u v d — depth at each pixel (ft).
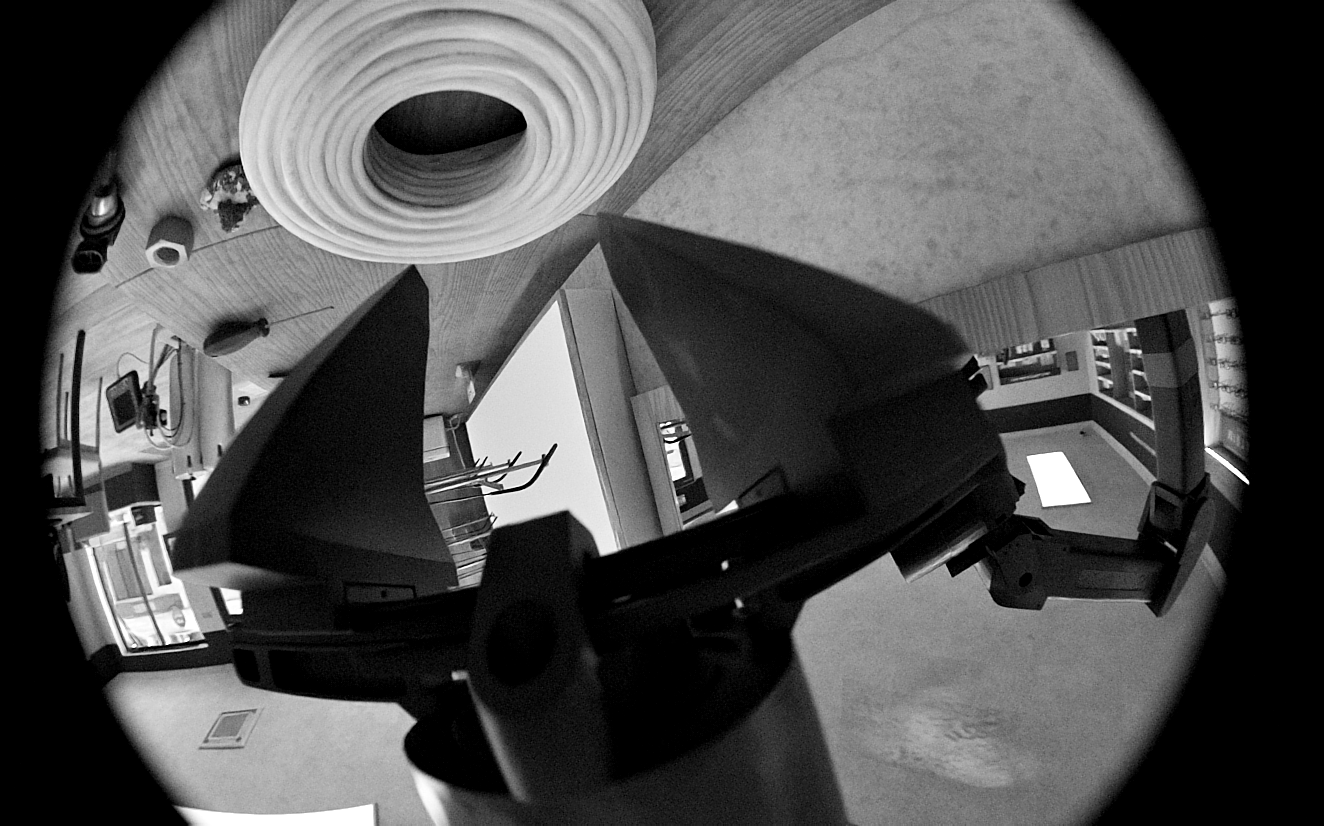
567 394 0.919
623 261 0.232
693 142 0.574
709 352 0.174
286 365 0.884
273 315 0.591
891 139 0.305
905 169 0.310
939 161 0.266
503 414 1.601
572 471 1.004
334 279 0.619
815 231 0.456
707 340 0.170
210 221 0.216
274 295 0.525
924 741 0.322
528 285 1.097
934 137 0.255
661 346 0.236
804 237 0.474
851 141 0.353
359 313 0.169
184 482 5.222
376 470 0.168
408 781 3.311
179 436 1.483
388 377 0.190
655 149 0.582
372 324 0.173
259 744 2.383
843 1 0.195
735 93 0.436
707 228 0.625
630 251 0.212
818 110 0.368
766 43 0.313
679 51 0.334
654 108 0.462
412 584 0.176
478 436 2.482
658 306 0.210
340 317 0.799
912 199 0.320
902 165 0.310
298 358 0.889
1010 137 0.167
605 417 0.877
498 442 1.847
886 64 0.246
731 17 0.264
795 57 0.338
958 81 0.180
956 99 0.199
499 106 0.375
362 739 4.133
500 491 0.850
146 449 3.072
